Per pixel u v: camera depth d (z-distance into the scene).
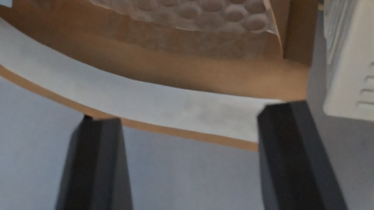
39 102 0.706
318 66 0.741
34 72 0.364
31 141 0.682
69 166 0.141
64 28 0.383
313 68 0.740
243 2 0.412
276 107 0.154
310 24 0.402
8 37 0.362
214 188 0.662
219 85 0.385
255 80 0.384
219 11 0.404
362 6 0.514
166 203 0.653
